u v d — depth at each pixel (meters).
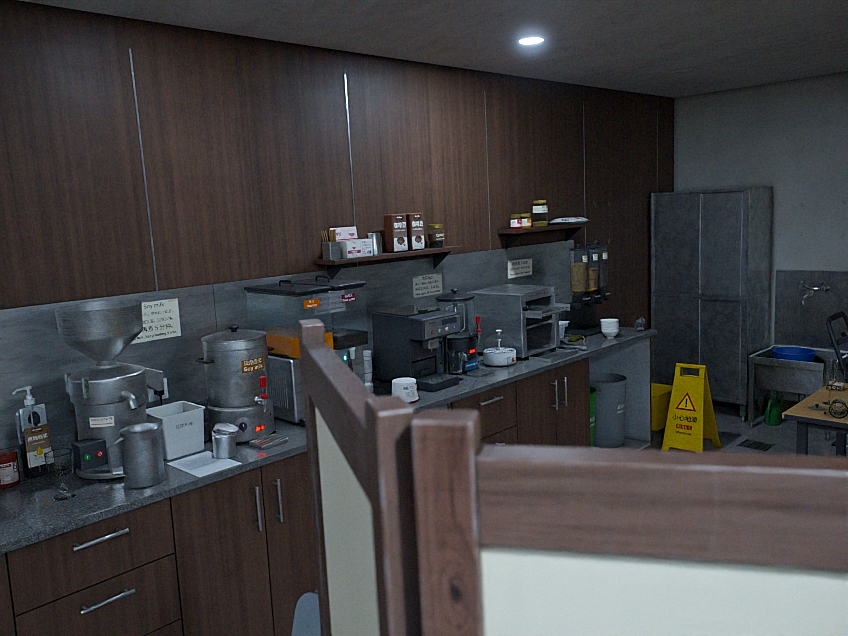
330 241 3.607
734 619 0.386
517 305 4.144
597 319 5.621
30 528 2.239
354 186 3.816
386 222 3.879
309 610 1.398
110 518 2.388
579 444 4.393
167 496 2.495
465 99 4.380
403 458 0.430
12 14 2.649
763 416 5.931
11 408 2.722
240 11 2.911
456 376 3.712
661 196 5.971
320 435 0.759
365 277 3.901
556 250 5.151
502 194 4.692
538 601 0.410
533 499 0.393
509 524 0.398
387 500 0.431
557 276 5.182
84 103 2.839
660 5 3.163
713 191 5.677
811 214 5.649
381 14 3.053
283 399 3.168
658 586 0.393
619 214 5.744
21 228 2.712
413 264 4.151
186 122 3.136
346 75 3.730
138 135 2.994
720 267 5.749
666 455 0.386
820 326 5.711
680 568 0.388
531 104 4.842
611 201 5.645
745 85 5.764
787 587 0.377
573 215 5.288
